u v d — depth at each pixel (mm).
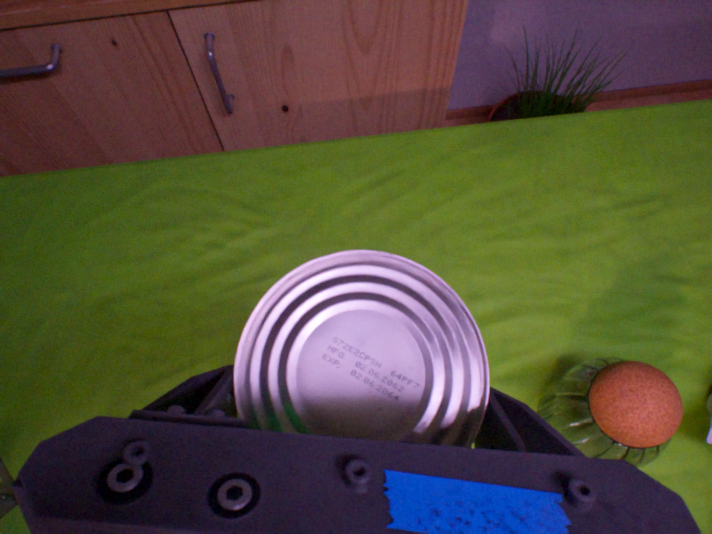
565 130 688
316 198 654
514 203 643
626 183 651
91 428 94
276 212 647
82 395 557
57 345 582
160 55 795
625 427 407
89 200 662
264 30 779
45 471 86
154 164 683
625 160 665
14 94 825
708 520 491
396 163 673
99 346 580
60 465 87
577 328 574
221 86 813
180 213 650
